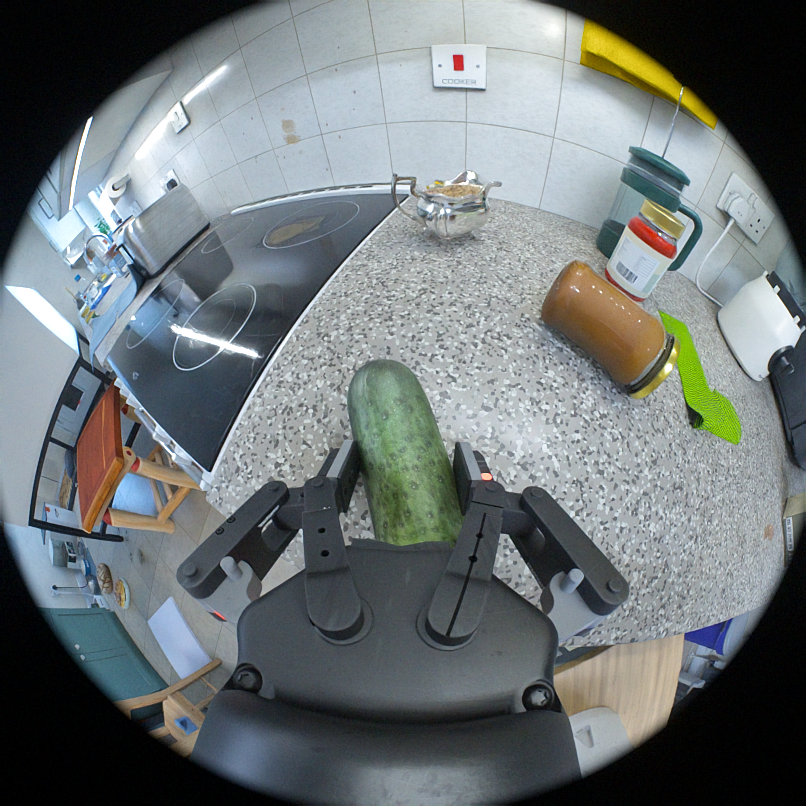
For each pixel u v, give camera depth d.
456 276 0.252
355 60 0.153
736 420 0.128
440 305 0.233
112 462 0.507
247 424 0.195
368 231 0.319
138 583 0.746
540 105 0.165
